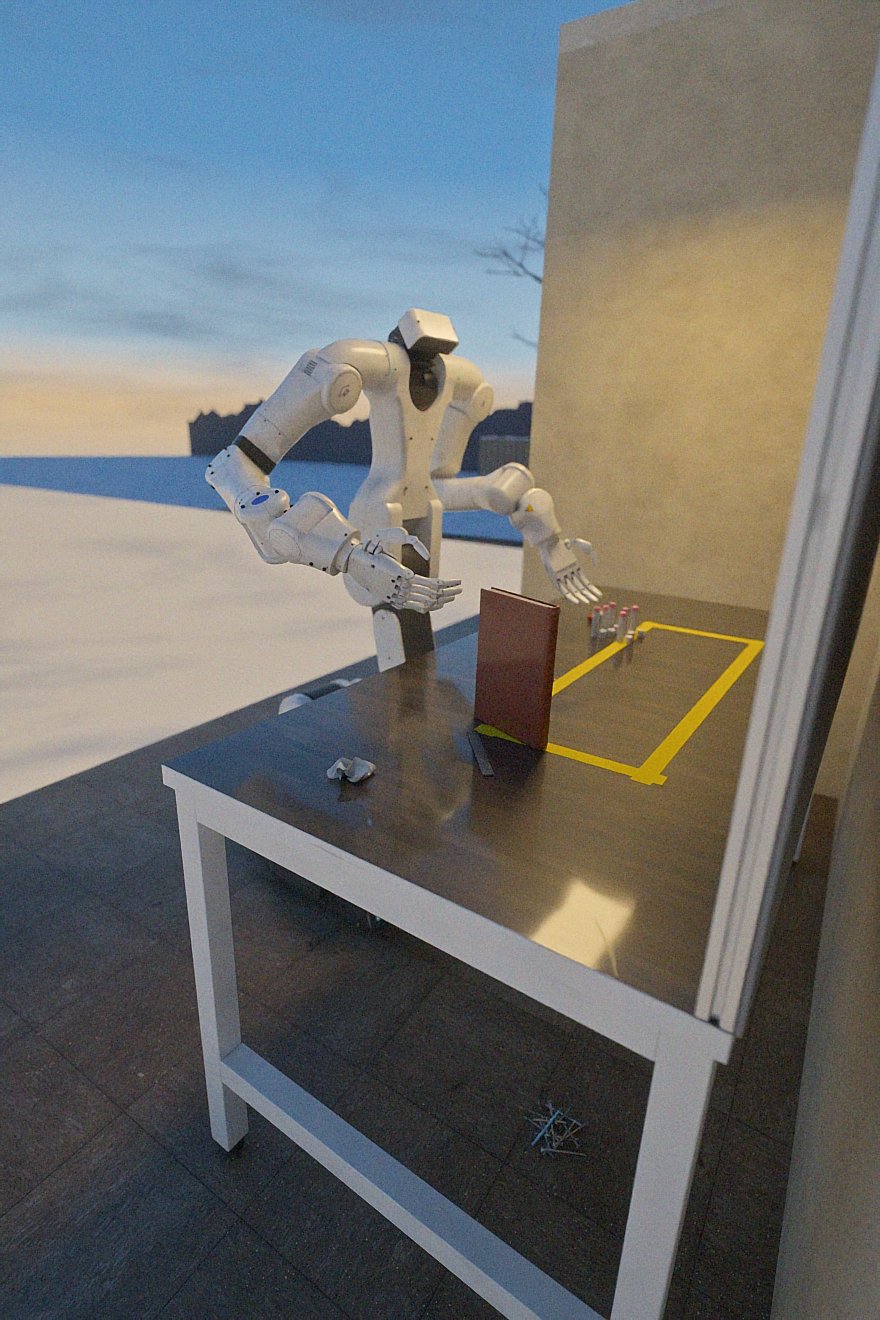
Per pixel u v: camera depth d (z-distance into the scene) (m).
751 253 2.068
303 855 0.788
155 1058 1.288
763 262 2.057
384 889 0.705
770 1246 1.016
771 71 1.933
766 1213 1.060
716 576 2.359
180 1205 1.046
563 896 0.665
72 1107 1.191
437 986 1.478
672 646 1.499
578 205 2.304
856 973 0.860
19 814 2.080
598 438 2.464
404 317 1.358
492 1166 1.116
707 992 0.518
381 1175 0.888
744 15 1.935
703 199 2.101
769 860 0.465
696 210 2.119
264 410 1.269
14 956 1.525
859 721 2.138
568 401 2.491
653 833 0.777
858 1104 0.637
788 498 2.178
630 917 0.639
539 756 0.958
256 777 0.876
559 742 1.005
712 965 0.510
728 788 0.885
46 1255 0.978
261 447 1.285
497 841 0.753
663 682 1.271
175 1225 1.019
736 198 2.054
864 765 1.518
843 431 0.382
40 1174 1.083
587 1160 1.130
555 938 0.609
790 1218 0.960
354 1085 1.247
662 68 2.075
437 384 1.495
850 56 1.833
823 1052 1.025
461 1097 1.231
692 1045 0.537
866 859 1.044
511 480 1.505
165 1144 1.134
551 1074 1.281
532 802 0.836
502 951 0.630
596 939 0.609
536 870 0.704
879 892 0.821
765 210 2.022
